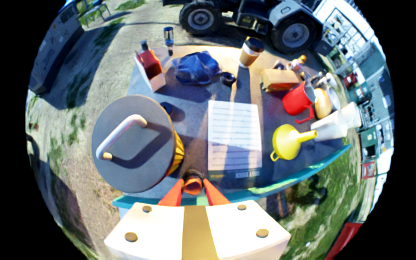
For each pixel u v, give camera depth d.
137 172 0.099
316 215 0.960
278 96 0.388
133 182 0.095
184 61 0.337
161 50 0.376
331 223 0.865
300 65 0.392
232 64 0.398
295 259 0.632
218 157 0.291
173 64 0.352
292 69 0.425
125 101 0.120
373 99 1.214
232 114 0.334
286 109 0.365
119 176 0.094
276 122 0.352
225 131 0.315
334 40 2.077
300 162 0.321
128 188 0.092
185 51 0.388
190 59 0.326
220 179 0.274
